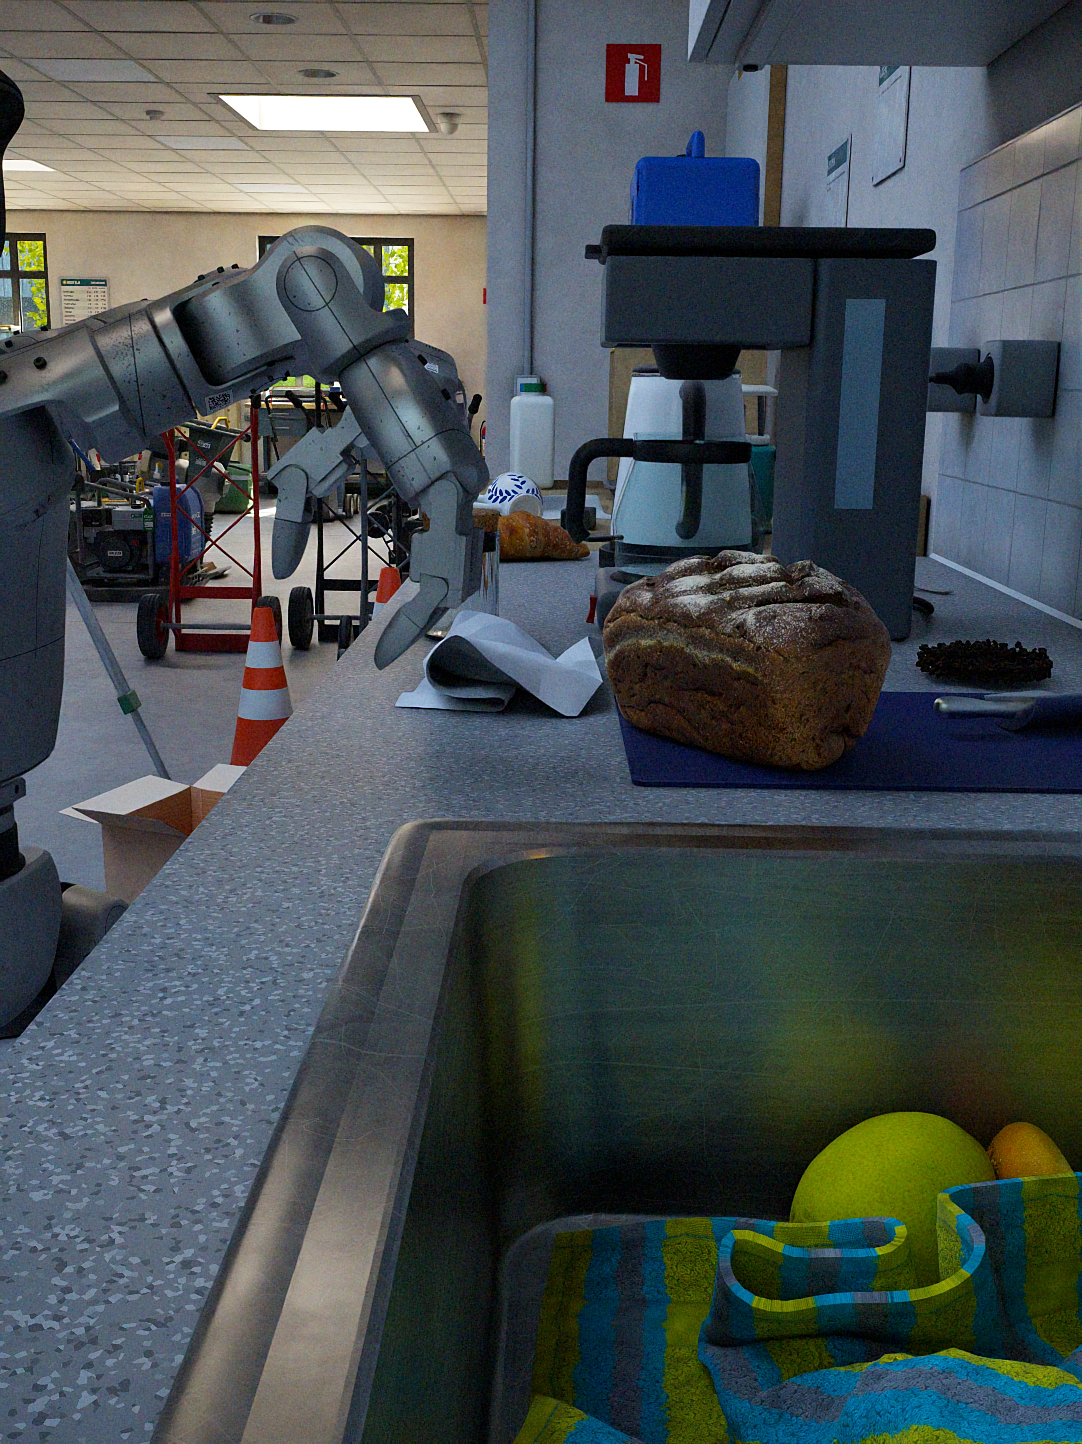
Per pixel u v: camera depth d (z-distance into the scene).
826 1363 0.535
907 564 1.183
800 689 0.740
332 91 8.329
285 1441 0.280
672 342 1.151
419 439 0.711
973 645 1.063
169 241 14.444
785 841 0.655
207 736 4.724
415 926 0.546
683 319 1.145
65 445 0.754
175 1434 0.279
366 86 8.171
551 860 0.642
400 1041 0.451
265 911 0.566
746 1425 0.510
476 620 1.037
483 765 0.788
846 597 0.760
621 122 4.111
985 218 1.608
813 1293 0.552
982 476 1.600
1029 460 1.438
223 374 0.729
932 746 0.834
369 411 0.718
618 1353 0.571
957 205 1.761
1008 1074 0.654
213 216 14.384
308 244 0.718
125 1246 0.346
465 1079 0.535
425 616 0.727
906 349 1.146
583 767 0.787
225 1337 0.307
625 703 0.854
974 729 0.877
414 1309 0.370
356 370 0.723
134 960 0.517
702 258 1.136
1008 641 1.205
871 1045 0.653
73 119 9.339
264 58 7.501
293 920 0.557
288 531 0.754
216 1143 0.393
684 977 0.651
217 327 0.722
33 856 1.087
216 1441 0.278
